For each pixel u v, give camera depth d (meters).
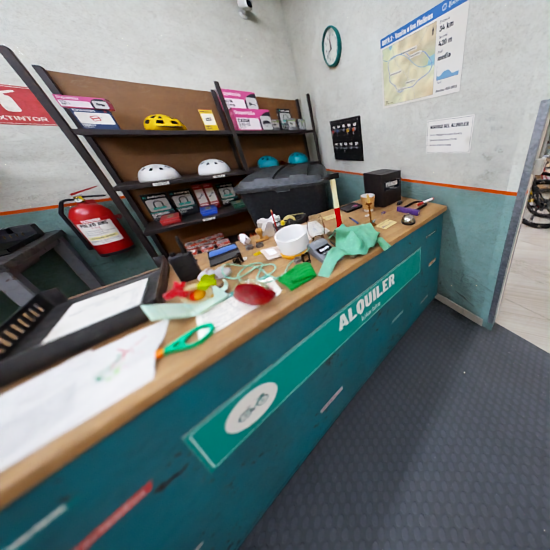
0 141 1.222
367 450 0.901
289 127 2.057
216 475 0.572
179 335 0.515
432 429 0.947
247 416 0.591
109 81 1.395
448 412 0.997
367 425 0.972
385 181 1.284
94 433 0.368
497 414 0.984
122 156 1.494
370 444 0.916
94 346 0.513
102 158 1.423
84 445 0.364
